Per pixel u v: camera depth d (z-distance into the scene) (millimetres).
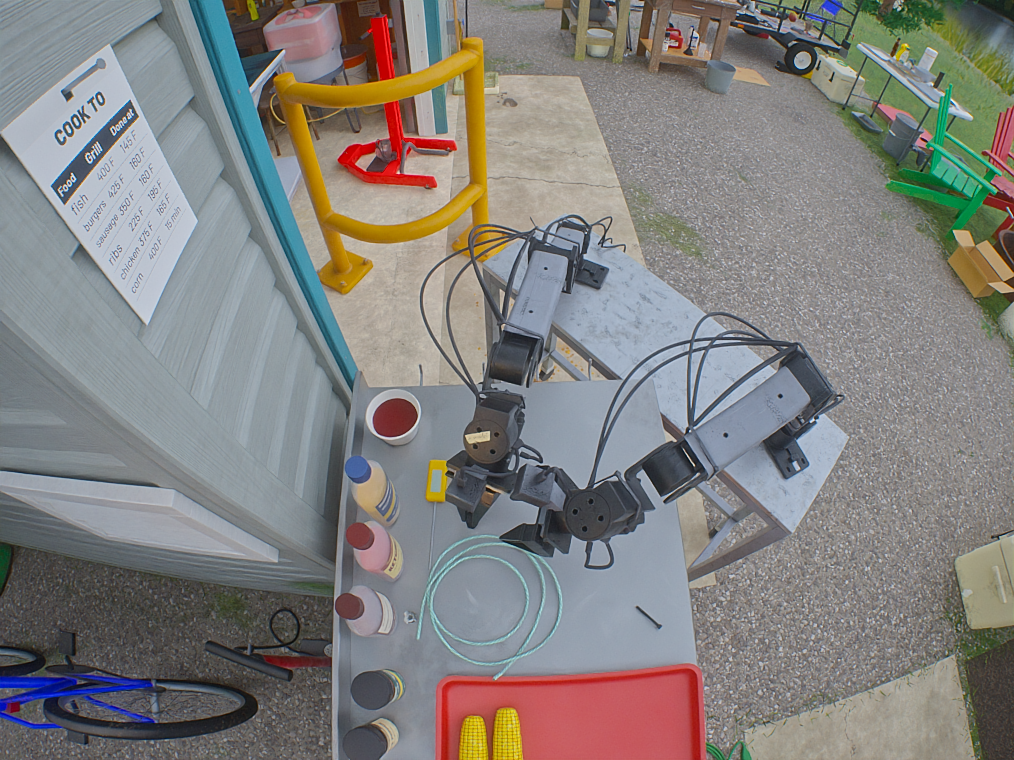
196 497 470
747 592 1514
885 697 1232
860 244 2551
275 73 3261
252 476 537
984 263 2386
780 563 1563
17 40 169
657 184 2725
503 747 558
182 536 605
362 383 875
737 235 2504
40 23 182
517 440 674
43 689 844
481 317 2155
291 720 1263
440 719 593
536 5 4886
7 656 1124
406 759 574
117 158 287
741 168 2897
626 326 1084
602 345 1055
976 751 1045
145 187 331
